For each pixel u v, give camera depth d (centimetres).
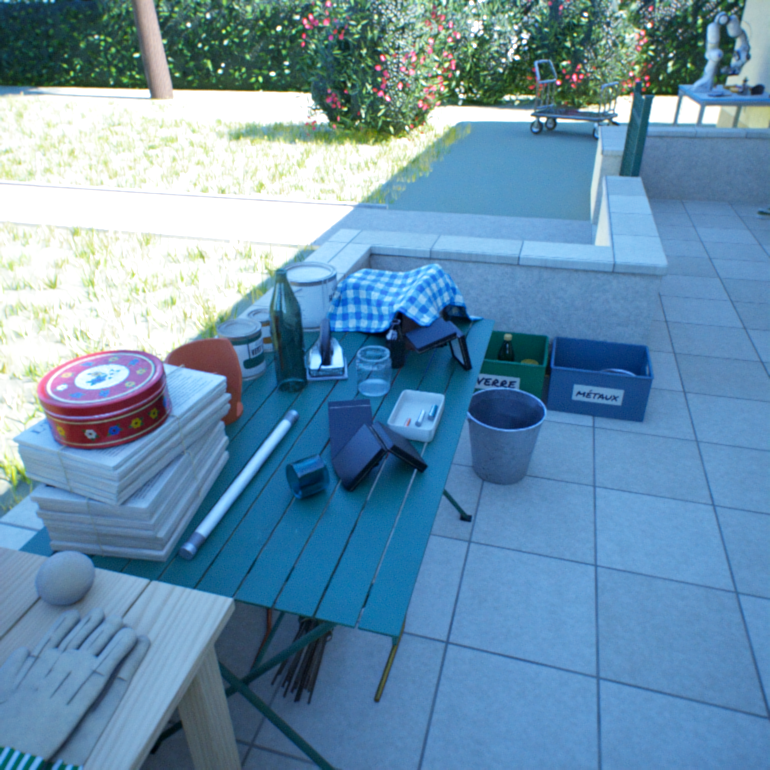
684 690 160.9
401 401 143.8
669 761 145.9
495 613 182.0
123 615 80.0
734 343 328.9
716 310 365.7
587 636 175.0
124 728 67.0
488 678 164.2
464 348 156.0
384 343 174.1
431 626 178.4
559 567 196.8
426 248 286.7
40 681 69.2
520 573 194.9
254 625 179.6
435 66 845.7
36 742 63.5
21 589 83.6
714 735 151.0
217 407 115.8
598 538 207.5
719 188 572.0
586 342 286.2
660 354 319.5
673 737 150.6
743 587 189.4
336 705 158.4
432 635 175.8
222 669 121.1
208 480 120.4
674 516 216.2
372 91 826.6
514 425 242.9
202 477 116.3
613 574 194.1
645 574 194.0
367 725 153.9
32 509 136.1
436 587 190.5
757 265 429.4
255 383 155.8
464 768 144.9
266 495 118.9
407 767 145.2
